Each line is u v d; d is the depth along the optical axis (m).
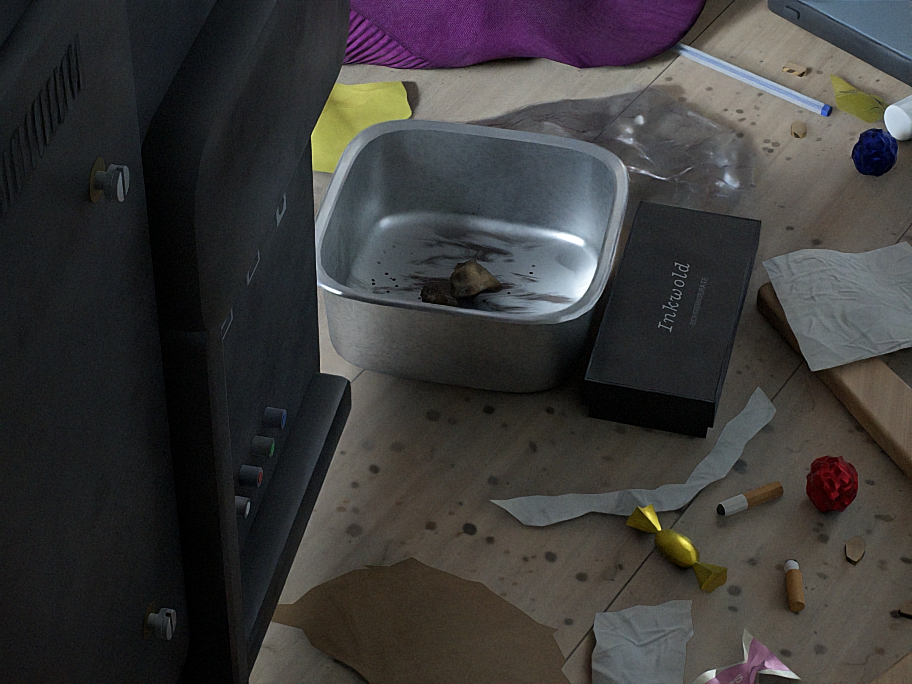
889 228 1.312
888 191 1.338
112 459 0.748
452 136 1.270
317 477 1.018
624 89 1.412
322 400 1.046
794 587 1.096
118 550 0.771
